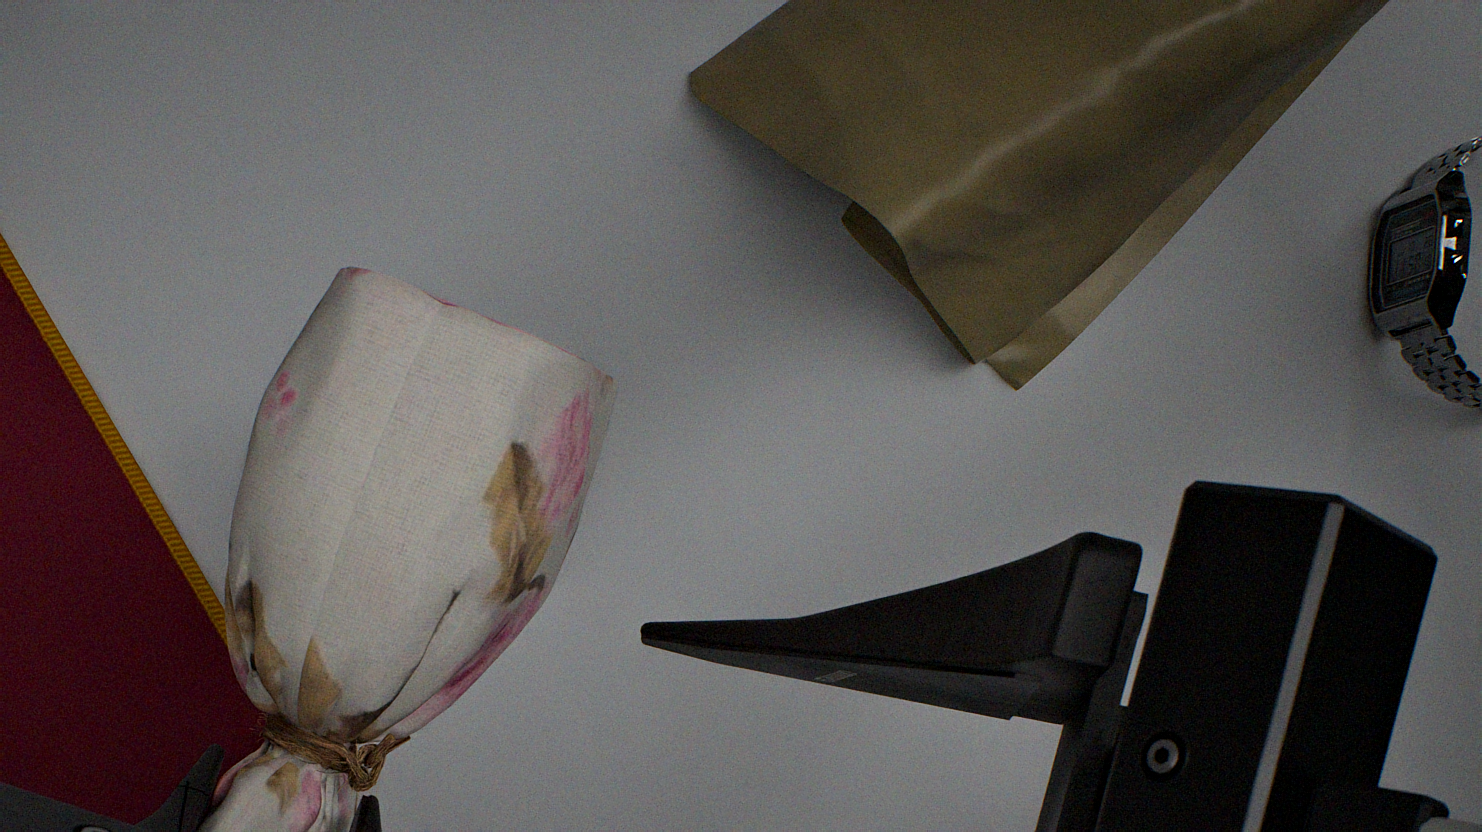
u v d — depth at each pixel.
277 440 0.567
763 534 0.779
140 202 0.780
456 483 0.557
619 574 0.778
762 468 0.779
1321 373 0.781
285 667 0.573
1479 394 0.764
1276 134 0.783
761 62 0.760
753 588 0.778
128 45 0.781
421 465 0.557
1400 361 0.781
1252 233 0.782
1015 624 0.521
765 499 0.779
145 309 0.779
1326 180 0.783
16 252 0.780
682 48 0.782
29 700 0.772
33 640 0.772
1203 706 0.449
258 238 0.780
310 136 0.781
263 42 0.782
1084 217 0.748
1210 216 0.782
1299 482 0.780
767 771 0.777
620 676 0.777
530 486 0.567
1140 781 0.453
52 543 0.773
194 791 0.571
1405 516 0.780
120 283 0.779
